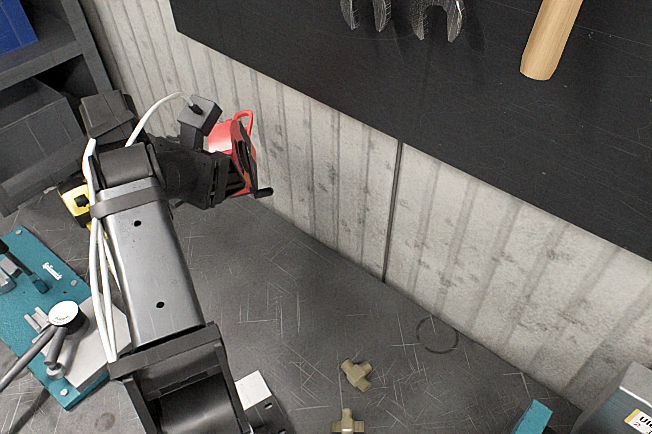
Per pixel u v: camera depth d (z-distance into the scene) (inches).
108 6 43.60
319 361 35.21
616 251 25.15
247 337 36.49
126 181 20.37
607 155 21.96
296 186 41.09
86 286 38.86
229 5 32.32
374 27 25.91
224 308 38.10
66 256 41.52
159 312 17.18
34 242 41.76
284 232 42.93
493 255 30.92
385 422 32.45
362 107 29.91
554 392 35.11
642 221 22.75
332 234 41.89
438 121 26.81
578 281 27.83
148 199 19.54
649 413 25.50
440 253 34.13
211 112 26.27
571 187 24.01
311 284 39.42
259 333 36.69
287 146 38.48
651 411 25.33
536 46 18.91
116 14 43.52
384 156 32.00
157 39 41.58
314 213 41.77
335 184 37.33
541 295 30.31
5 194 47.11
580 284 27.87
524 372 35.97
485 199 28.63
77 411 33.21
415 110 27.39
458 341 36.11
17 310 37.57
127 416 32.94
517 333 33.89
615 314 27.56
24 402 33.68
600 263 26.19
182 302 17.42
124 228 18.98
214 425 17.44
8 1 42.13
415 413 32.81
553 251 27.67
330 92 30.96
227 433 17.75
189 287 17.90
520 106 23.22
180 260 18.53
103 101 22.84
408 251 36.37
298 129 36.26
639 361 28.47
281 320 37.36
